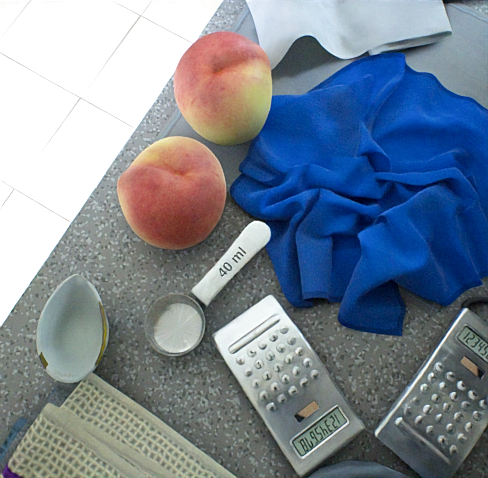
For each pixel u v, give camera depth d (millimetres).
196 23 1558
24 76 1503
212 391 408
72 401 382
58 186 1418
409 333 422
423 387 392
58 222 1392
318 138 456
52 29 1545
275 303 415
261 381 396
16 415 401
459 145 462
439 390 393
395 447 387
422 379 395
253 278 432
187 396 407
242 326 410
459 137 457
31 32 1541
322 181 433
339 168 432
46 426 365
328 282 409
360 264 409
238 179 451
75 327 410
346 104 464
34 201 1406
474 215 425
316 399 396
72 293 397
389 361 416
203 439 399
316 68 483
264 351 402
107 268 432
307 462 385
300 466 384
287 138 463
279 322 409
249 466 395
